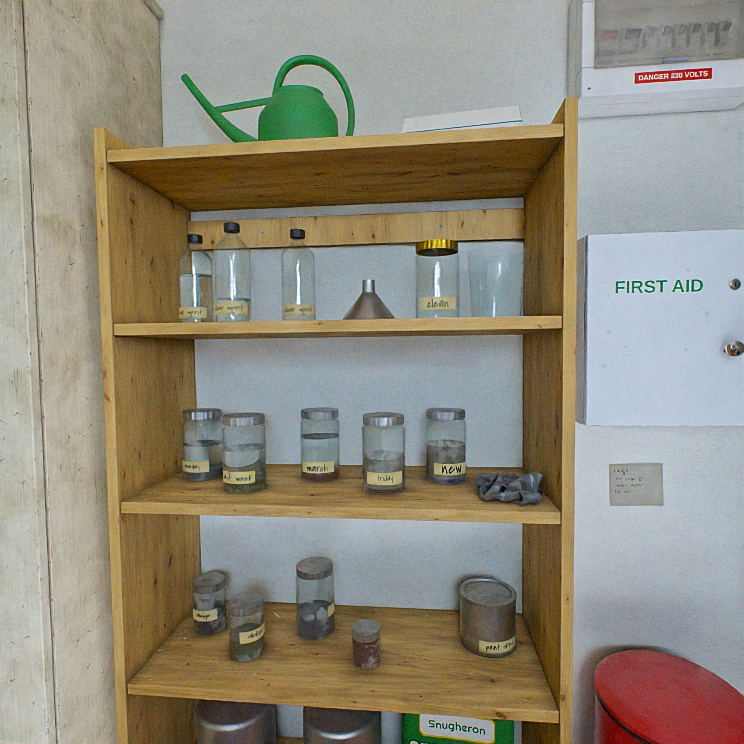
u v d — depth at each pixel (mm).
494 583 1064
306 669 944
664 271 947
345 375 1158
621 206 1074
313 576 1033
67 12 857
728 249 933
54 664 820
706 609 1099
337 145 817
